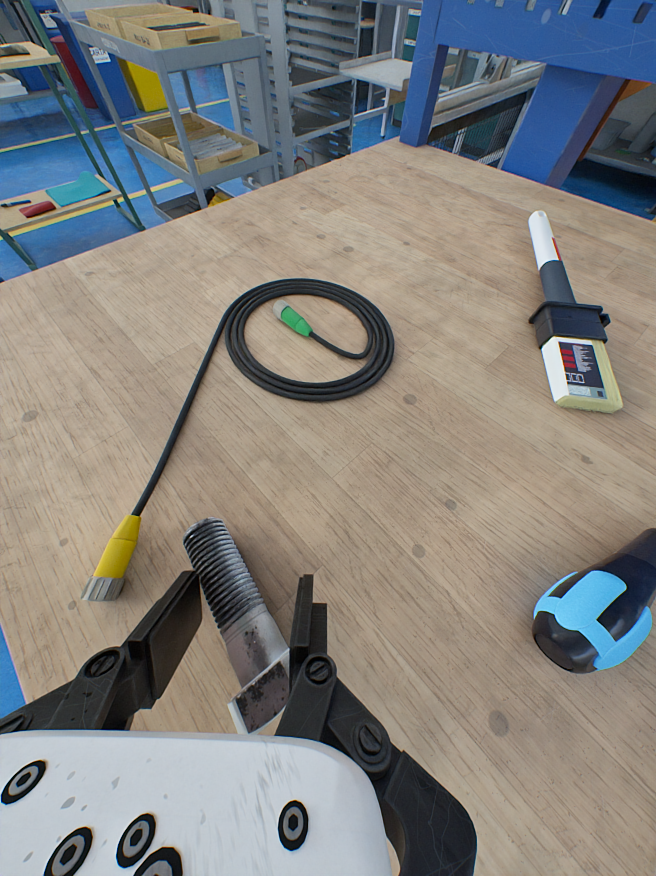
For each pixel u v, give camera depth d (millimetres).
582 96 352
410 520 171
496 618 147
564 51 301
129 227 2075
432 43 376
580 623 122
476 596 152
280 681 107
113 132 2998
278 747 58
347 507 175
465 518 172
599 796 118
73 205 1772
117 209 2151
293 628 102
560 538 167
